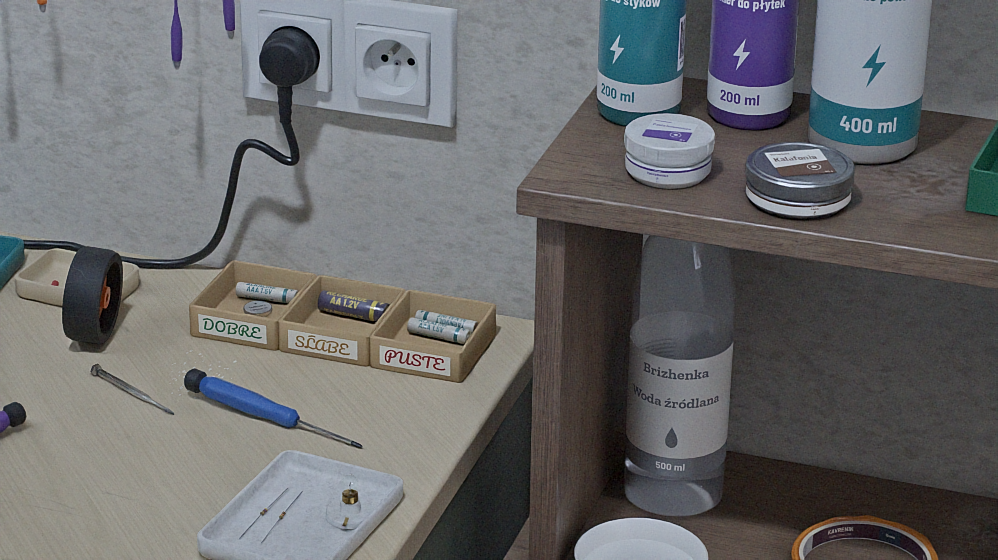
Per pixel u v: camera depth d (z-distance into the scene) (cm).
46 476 159.9
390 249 181.0
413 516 156.5
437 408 168.2
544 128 173.0
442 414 167.5
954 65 161.8
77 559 151.7
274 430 165.3
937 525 167.5
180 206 185.1
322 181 180.4
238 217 183.9
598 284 160.4
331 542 153.2
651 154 148.1
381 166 178.3
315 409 167.8
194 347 175.1
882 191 149.3
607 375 166.7
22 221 190.2
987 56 160.9
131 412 167.1
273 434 164.9
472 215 177.7
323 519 155.4
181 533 154.4
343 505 154.8
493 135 174.5
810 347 173.8
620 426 172.7
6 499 157.5
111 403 168.1
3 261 182.2
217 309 174.9
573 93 171.2
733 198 148.2
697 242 146.9
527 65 171.4
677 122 151.0
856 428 175.4
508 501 179.2
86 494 158.1
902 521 167.9
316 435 164.9
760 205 146.2
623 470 173.1
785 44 154.7
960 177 151.2
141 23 179.5
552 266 151.8
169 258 187.4
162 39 179.5
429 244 179.8
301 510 156.3
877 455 175.8
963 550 164.9
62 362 172.9
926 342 170.9
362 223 180.8
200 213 184.8
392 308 175.4
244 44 176.4
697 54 167.1
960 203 148.0
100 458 162.0
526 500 183.9
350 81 175.0
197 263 186.8
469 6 170.8
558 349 154.1
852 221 145.7
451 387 170.7
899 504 169.8
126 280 180.6
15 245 185.8
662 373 162.8
